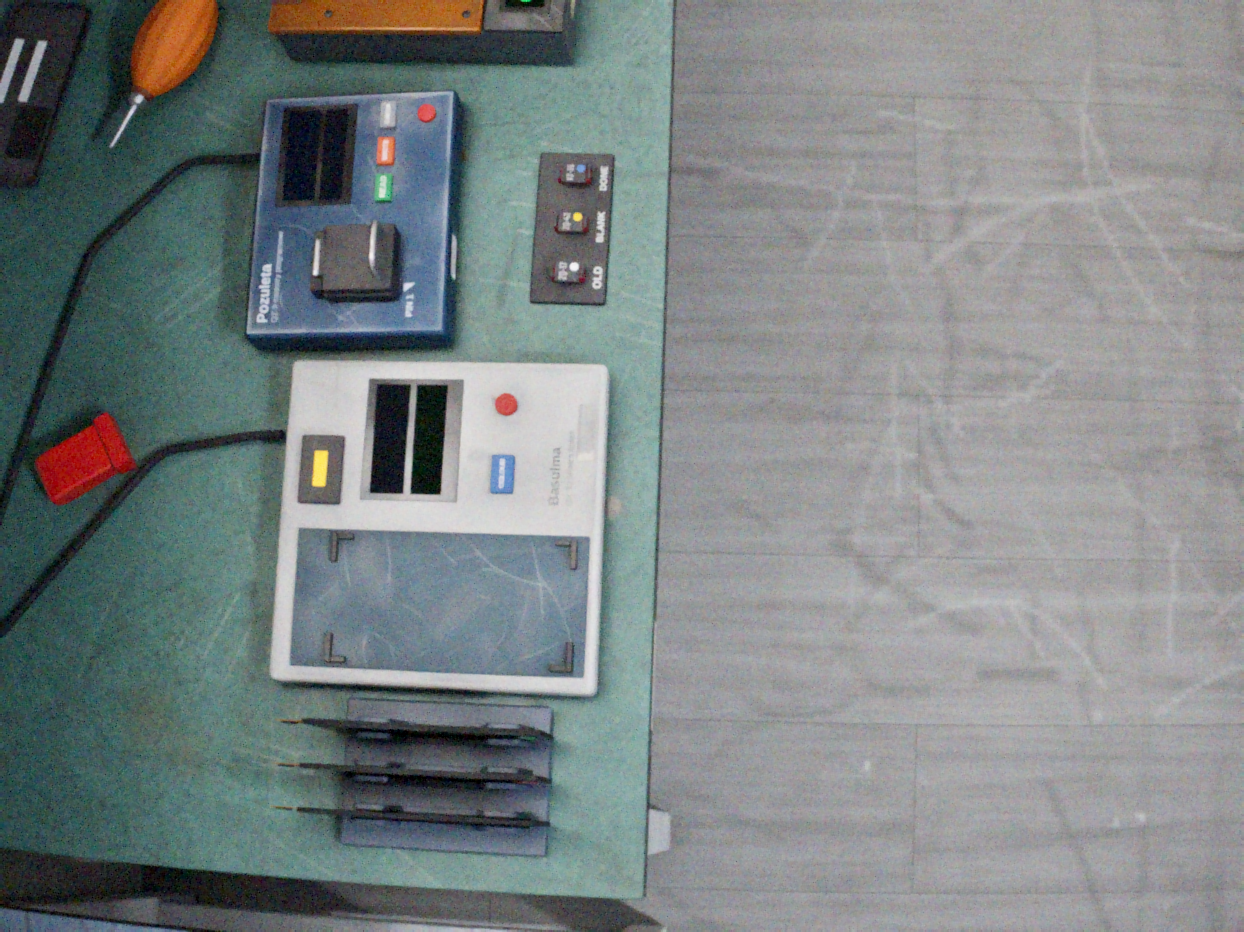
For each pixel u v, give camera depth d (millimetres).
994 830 1706
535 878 993
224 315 1091
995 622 1755
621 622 1024
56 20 1155
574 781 1004
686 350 1850
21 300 1107
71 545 1064
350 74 1124
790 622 1774
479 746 1006
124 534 1062
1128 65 1888
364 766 939
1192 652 1729
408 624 1005
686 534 1804
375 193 1061
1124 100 1878
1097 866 1687
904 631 1761
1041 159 1869
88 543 1063
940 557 1776
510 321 1074
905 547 1782
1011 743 1725
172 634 1045
